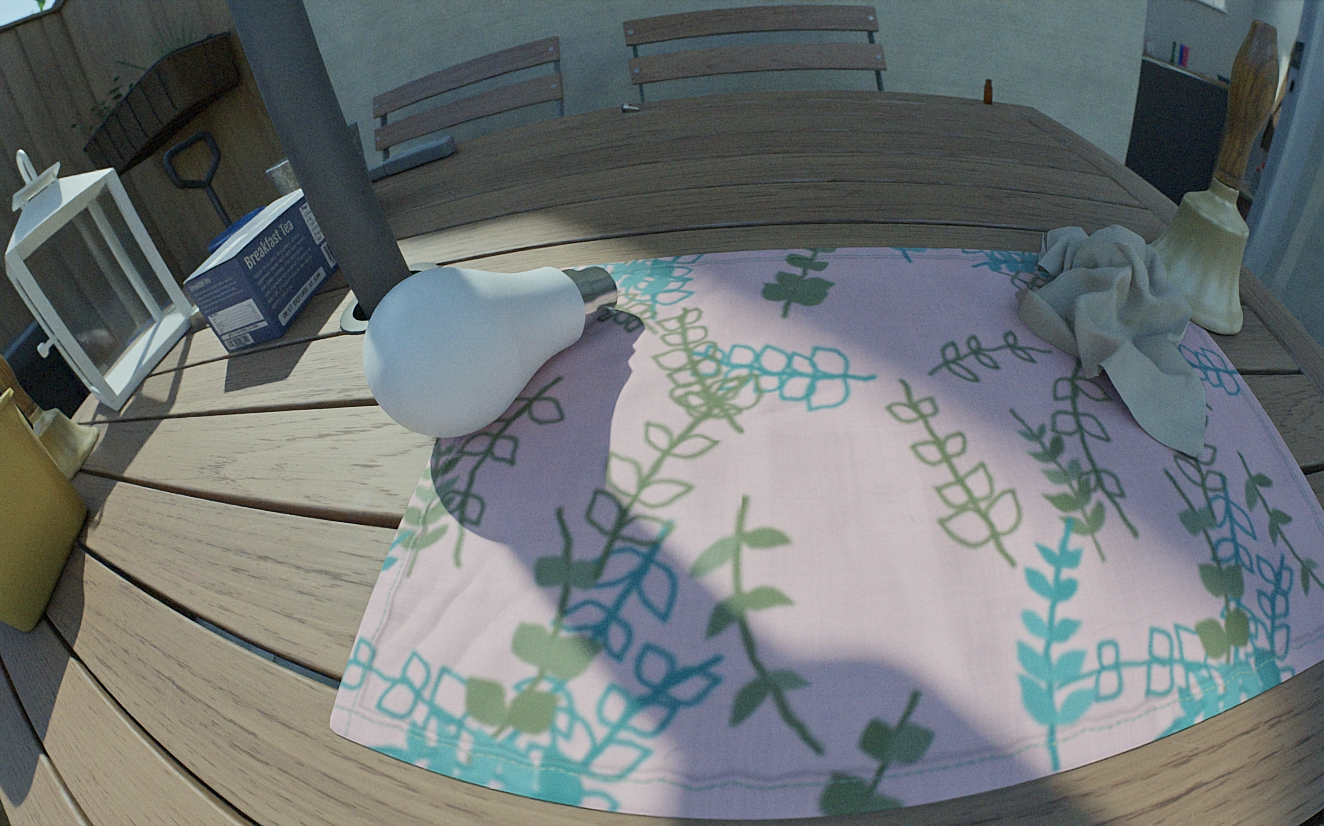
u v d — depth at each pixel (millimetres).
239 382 263
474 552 148
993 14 618
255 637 133
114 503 206
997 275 201
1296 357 120
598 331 215
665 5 744
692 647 118
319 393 229
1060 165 296
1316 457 86
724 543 138
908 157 314
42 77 498
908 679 101
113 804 75
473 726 109
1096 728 74
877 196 271
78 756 85
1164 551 97
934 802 78
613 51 824
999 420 146
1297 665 51
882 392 165
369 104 907
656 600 129
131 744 96
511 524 154
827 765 91
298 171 203
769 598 124
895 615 113
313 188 210
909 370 169
